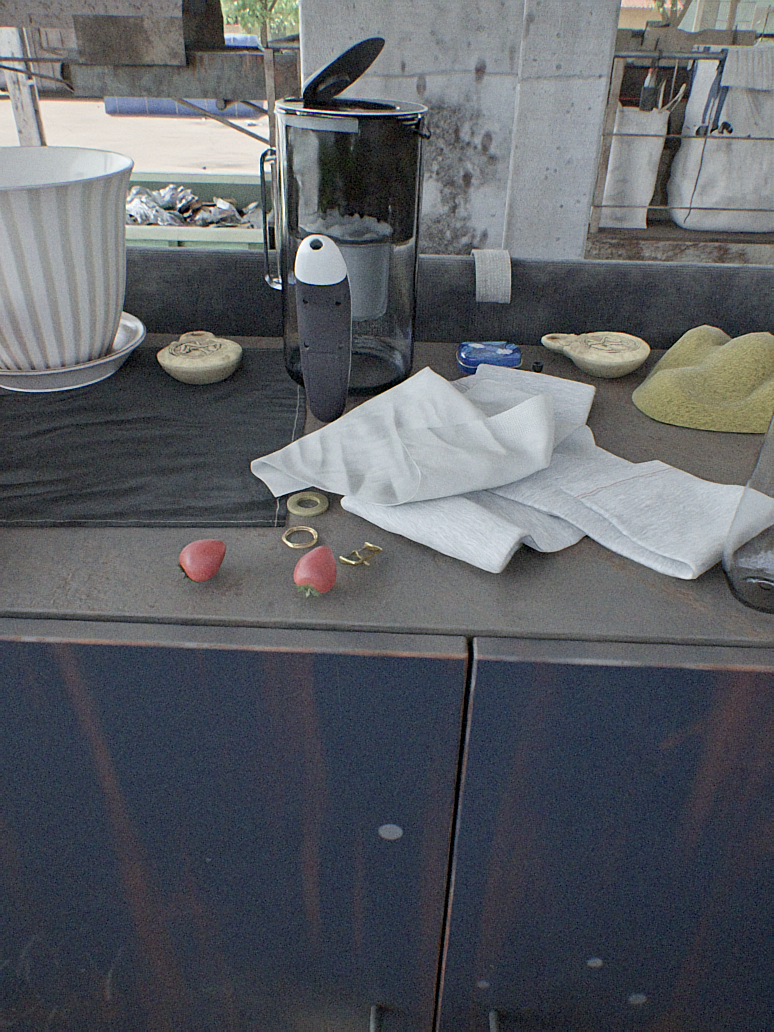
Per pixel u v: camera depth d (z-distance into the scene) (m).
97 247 0.643
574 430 0.613
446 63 0.923
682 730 0.454
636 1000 0.613
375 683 0.443
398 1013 0.637
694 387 0.669
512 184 0.989
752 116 4.845
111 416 0.655
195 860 0.538
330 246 0.550
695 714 0.447
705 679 0.432
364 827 0.512
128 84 6.145
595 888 0.538
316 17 0.903
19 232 0.597
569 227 1.014
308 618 0.449
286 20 42.178
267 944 0.590
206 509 0.539
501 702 0.447
